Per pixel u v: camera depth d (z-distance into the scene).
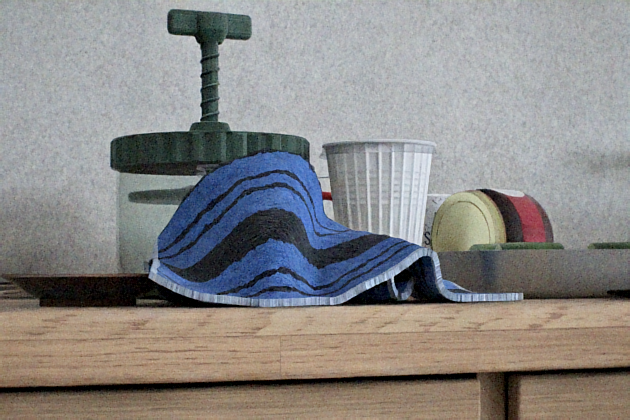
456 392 0.968
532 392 0.987
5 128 1.488
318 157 1.599
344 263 0.997
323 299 0.935
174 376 0.879
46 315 0.855
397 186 1.208
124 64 1.530
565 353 0.966
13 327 0.847
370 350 0.920
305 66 1.597
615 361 0.979
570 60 1.706
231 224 0.987
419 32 1.643
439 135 1.648
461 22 1.661
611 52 1.725
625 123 1.729
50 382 0.855
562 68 1.702
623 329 0.981
